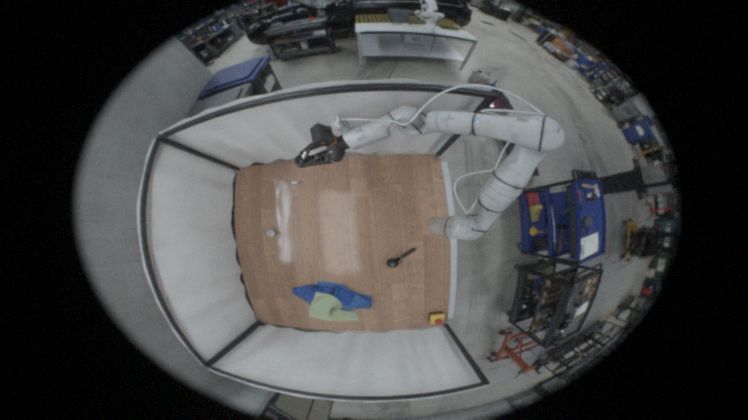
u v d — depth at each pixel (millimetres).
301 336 751
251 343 575
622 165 1887
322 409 905
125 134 464
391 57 2033
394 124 624
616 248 1714
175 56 447
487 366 1536
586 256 908
